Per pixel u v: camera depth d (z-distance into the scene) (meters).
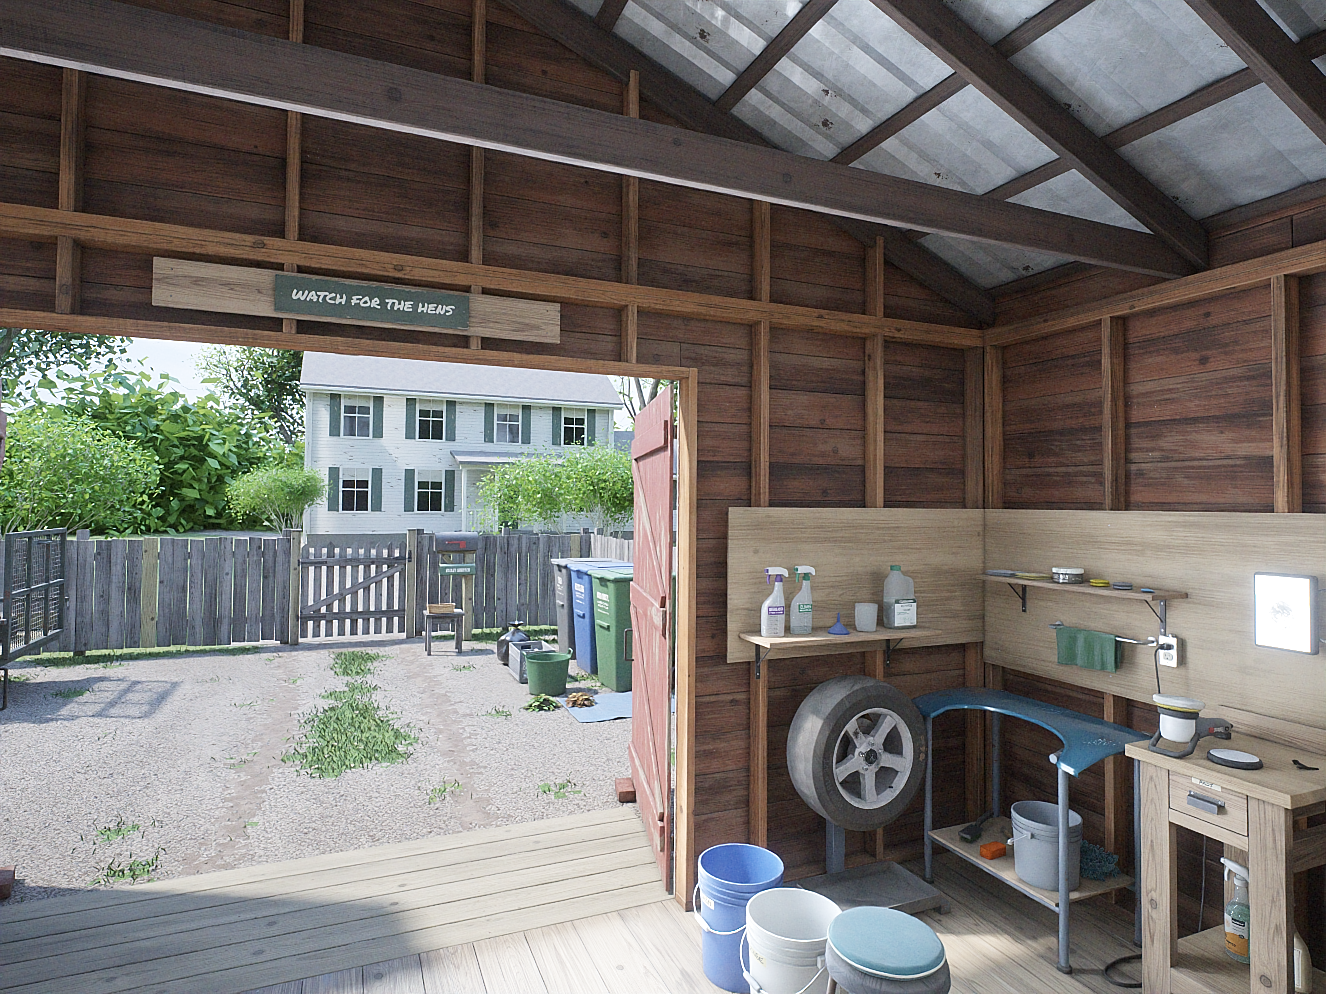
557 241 2.898
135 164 2.365
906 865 3.345
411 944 2.716
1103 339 3.053
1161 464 2.912
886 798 2.979
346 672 6.932
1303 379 2.485
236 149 2.475
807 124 3.048
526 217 2.853
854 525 3.292
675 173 1.962
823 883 3.068
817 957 2.140
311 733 5.174
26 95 2.259
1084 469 3.216
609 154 1.891
